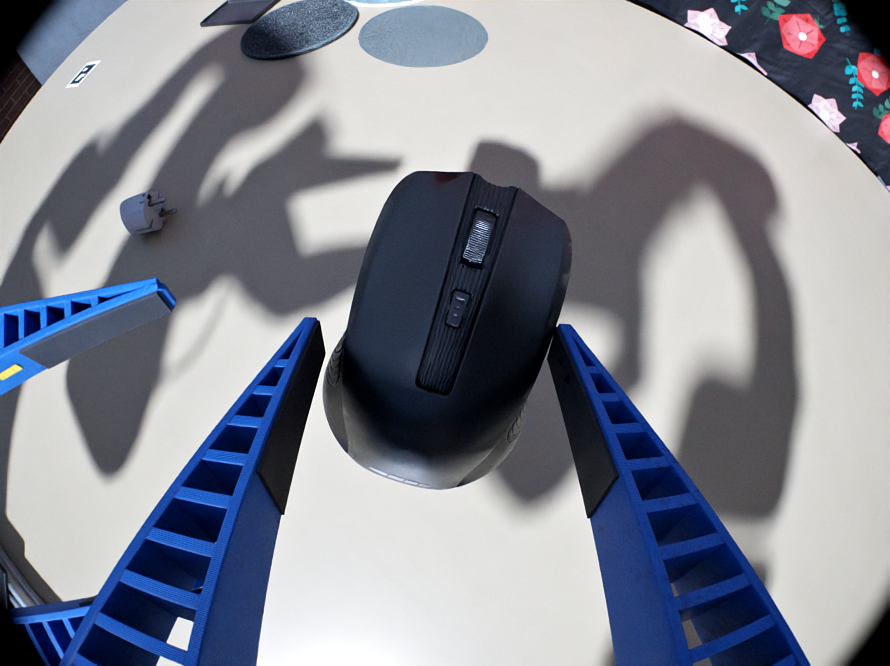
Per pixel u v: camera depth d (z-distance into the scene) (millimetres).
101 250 275
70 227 281
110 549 208
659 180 317
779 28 323
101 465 227
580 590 226
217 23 364
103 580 199
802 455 254
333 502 236
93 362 248
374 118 317
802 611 210
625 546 64
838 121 380
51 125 329
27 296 258
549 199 302
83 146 312
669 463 72
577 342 108
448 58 345
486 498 242
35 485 211
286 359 96
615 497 72
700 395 265
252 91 327
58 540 200
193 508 61
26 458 216
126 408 241
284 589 217
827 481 247
